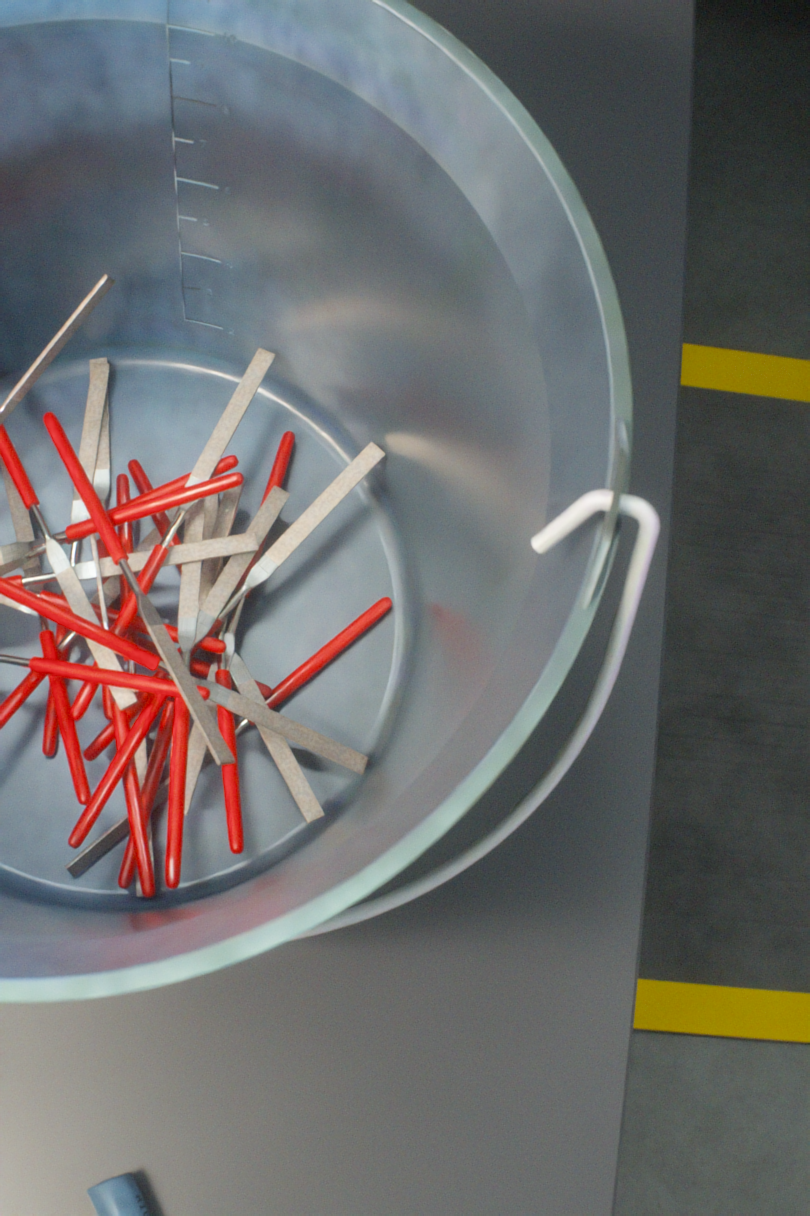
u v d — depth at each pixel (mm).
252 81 576
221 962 448
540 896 691
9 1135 660
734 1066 1454
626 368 494
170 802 647
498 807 700
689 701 1532
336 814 687
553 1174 662
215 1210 655
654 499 735
